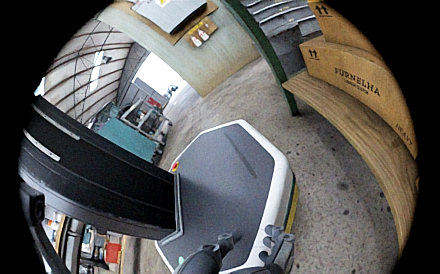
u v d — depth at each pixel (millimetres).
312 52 194
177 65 1296
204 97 1767
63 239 387
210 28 889
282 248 84
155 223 260
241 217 215
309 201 338
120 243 944
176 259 272
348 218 227
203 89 1662
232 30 937
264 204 197
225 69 1419
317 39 166
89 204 153
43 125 83
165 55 1138
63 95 2283
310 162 386
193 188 357
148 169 354
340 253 201
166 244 329
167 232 291
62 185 115
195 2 501
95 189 180
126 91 8463
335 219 256
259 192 213
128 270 1072
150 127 2174
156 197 314
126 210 219
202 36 961
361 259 143
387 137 95
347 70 130
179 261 259
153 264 753
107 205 187
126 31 657
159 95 9886
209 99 1524
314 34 588
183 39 995
